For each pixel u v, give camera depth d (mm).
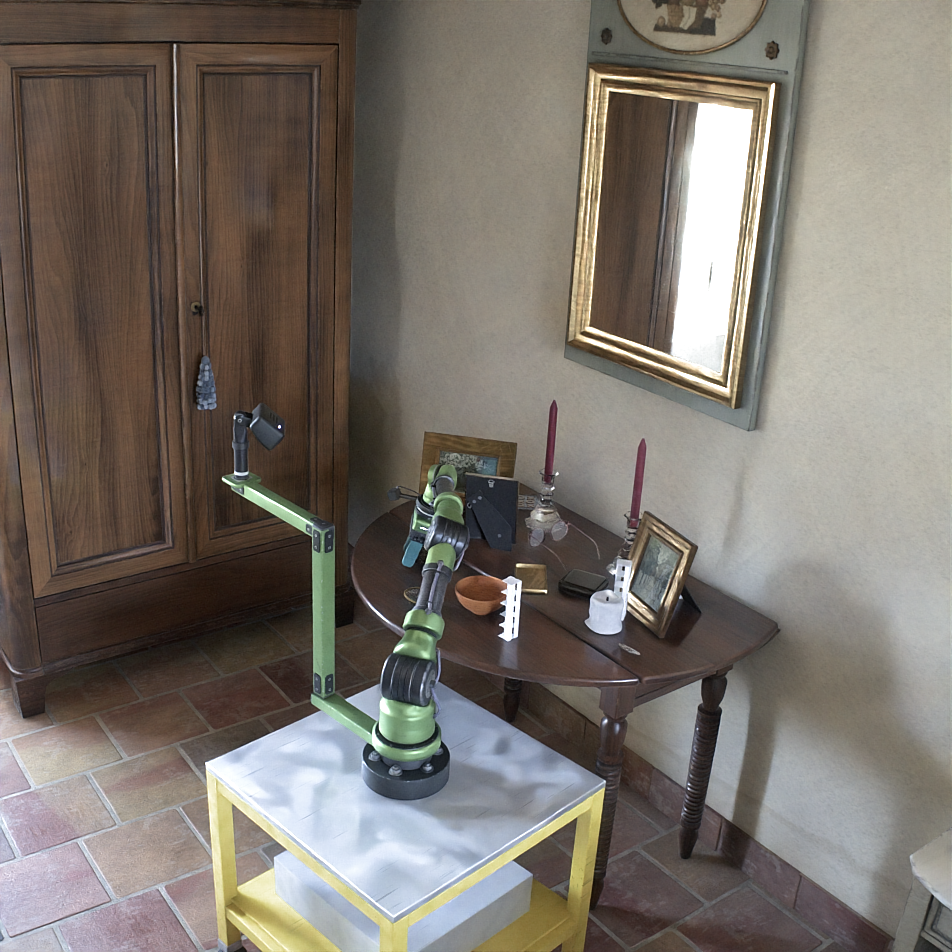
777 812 2654
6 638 3165
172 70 2834
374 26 3404
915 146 2041
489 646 2343
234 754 2216
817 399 2345
